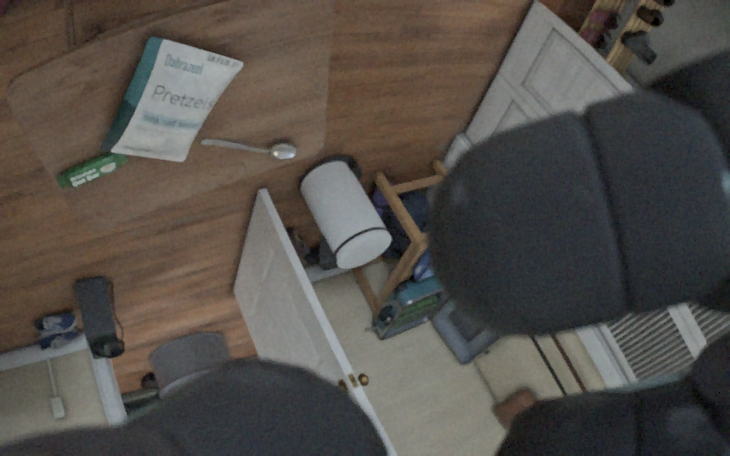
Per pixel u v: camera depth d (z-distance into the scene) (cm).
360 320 272.4
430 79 187.1
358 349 261.0
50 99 48.2
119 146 58.4
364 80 170.7
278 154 81.0
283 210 220.7
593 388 185.3
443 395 254.8
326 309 271.6
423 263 212.6
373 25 148.3
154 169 69.8
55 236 154.9
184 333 284.3
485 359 260.9
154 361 286.2
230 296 269.1
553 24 161.7
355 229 186.3
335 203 192.8
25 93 44.9
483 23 169.4
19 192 127.5
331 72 159.5
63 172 59.3
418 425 240.7
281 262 187.5
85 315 176.8
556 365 206.9
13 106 45.1
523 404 220.8
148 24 48.2
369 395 245.7
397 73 175.3
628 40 151.7
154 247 195.1
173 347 282.6
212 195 186.1
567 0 175.0
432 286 233.0
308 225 243.4
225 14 52.8
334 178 198.2
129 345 262.4
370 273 293.5
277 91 69.1
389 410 242.7
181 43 53.2
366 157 215.5
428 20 156.5
